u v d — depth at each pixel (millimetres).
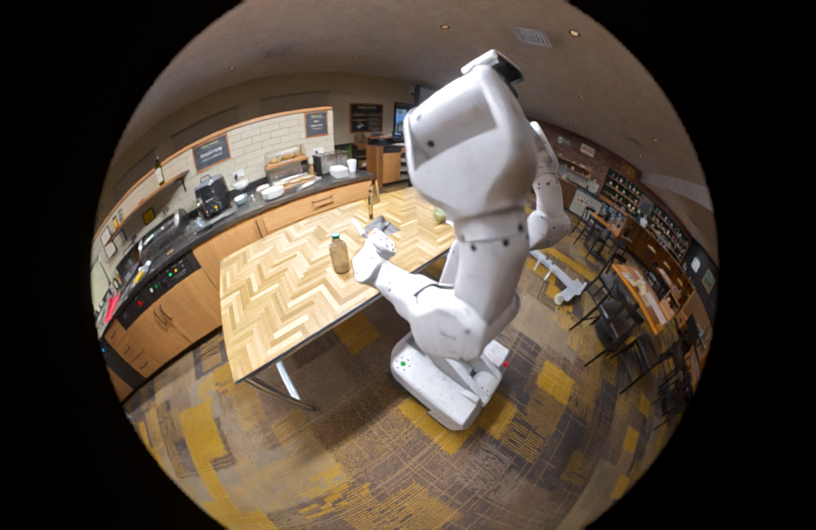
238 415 709
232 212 955
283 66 1612
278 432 728
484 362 829
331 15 564
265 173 1378
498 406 971
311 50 1354
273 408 842
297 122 1318
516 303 242
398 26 1006
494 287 178
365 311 1532
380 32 1156
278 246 905
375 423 899
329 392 1014
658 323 515
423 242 986
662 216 2130
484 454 728
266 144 1241
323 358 1190
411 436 848
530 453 663
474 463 689
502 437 799
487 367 830
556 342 1314
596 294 1782
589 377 991
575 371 1070
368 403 993
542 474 501
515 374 1139
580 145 4214
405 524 364
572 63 646
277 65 1473
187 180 785
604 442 456
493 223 158
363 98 3664
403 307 341
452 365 760
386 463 707
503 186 136
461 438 829
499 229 158
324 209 1403
